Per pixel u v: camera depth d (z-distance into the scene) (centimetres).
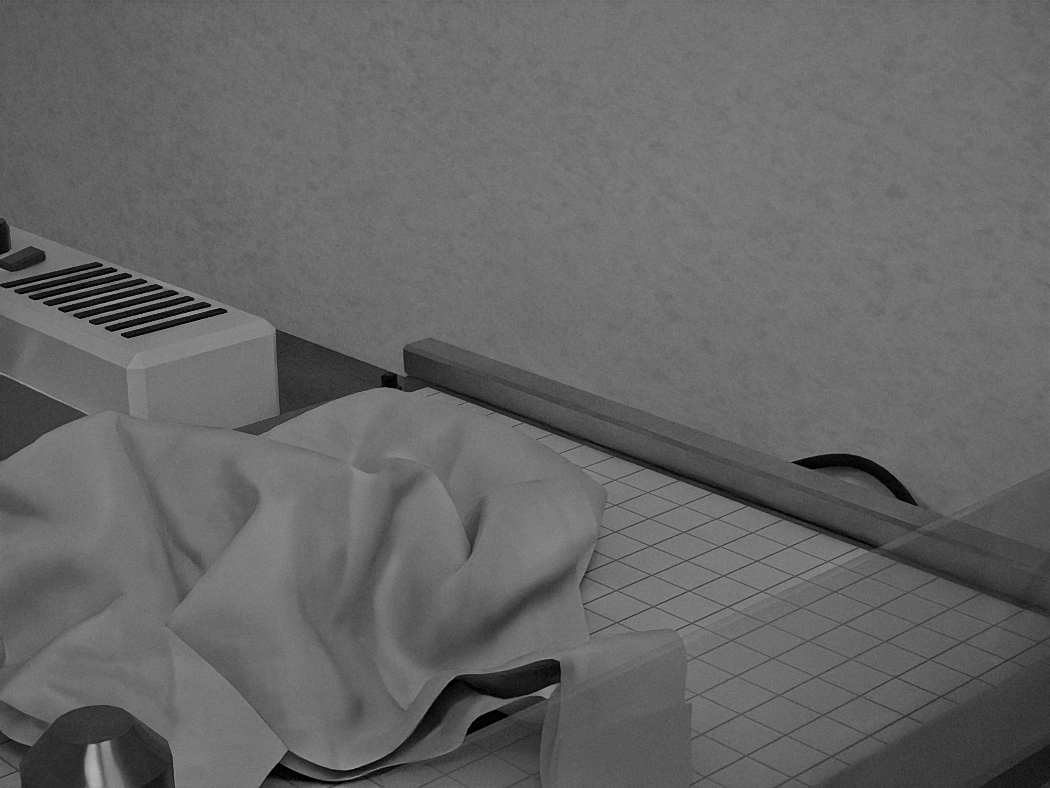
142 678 67.0
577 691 66.3
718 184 99.9
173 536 70.7
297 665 67.3
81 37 138.8
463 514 82.1
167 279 138.2
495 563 73.1
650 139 102.5
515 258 112.0
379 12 115.4
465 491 82.1
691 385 104.5
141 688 67.0
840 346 96.8
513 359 114.2
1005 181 87.9
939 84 89.2
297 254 126.7
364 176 120.0
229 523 69.8
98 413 72.8
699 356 103.6
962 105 88.6
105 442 72.4
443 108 113.4
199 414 99.9
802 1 93.5
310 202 124.4
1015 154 87.2
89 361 99.5
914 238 92.1
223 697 65.6
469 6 109.9
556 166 107.9
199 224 133.8
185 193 134.1
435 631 73.4
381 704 71.9
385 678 73.3
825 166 94.8
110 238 142.2
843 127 93.5
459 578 72.4
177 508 70.3
